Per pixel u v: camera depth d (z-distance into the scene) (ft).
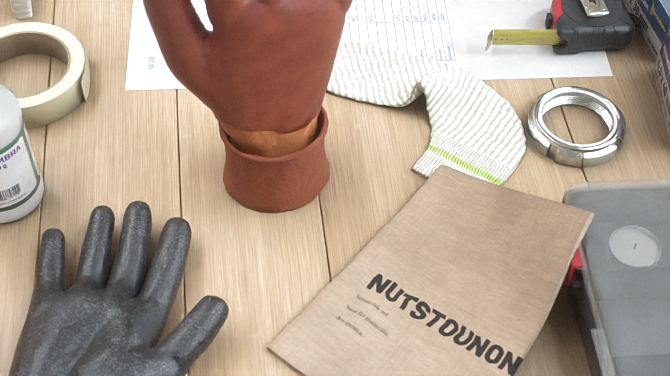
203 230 2.661
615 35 3.037
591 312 2.370
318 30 2.384
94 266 2.499
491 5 3.216
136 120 2.891
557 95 2.917
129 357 2.295
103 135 2.854
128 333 2.339
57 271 2.497
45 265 2.499
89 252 2.520
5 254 2.602
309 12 2.339
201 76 2.379
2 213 2.622
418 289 2.540
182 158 2.809
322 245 2.639
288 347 2.438
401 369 2.407
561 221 2.455
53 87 2.849
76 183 2.748
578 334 2.492
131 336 2.337
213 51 2.340
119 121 2.887
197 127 2.879
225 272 2.582
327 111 2.927
